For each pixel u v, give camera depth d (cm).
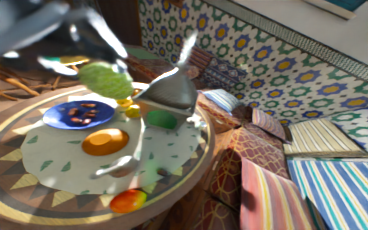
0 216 16.0
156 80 19.3
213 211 36.0
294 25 62.9
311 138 73.2
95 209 19.8
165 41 117.2
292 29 64.2
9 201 17.1
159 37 117.5
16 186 18.4
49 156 22.5
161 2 90.7
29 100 29.0
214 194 43.8
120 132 29.4
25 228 16.0
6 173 19.0
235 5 69.3
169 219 49.9
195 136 42.5
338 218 39.4
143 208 22.3
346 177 46.4
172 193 26.1
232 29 79.2
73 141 26.0
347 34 56.0
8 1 5.4
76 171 22.4
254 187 37.8
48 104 30.1
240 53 88.0
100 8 131.6
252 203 33.8
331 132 66.8
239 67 96.6
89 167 23.7
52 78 88.8
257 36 74.8
